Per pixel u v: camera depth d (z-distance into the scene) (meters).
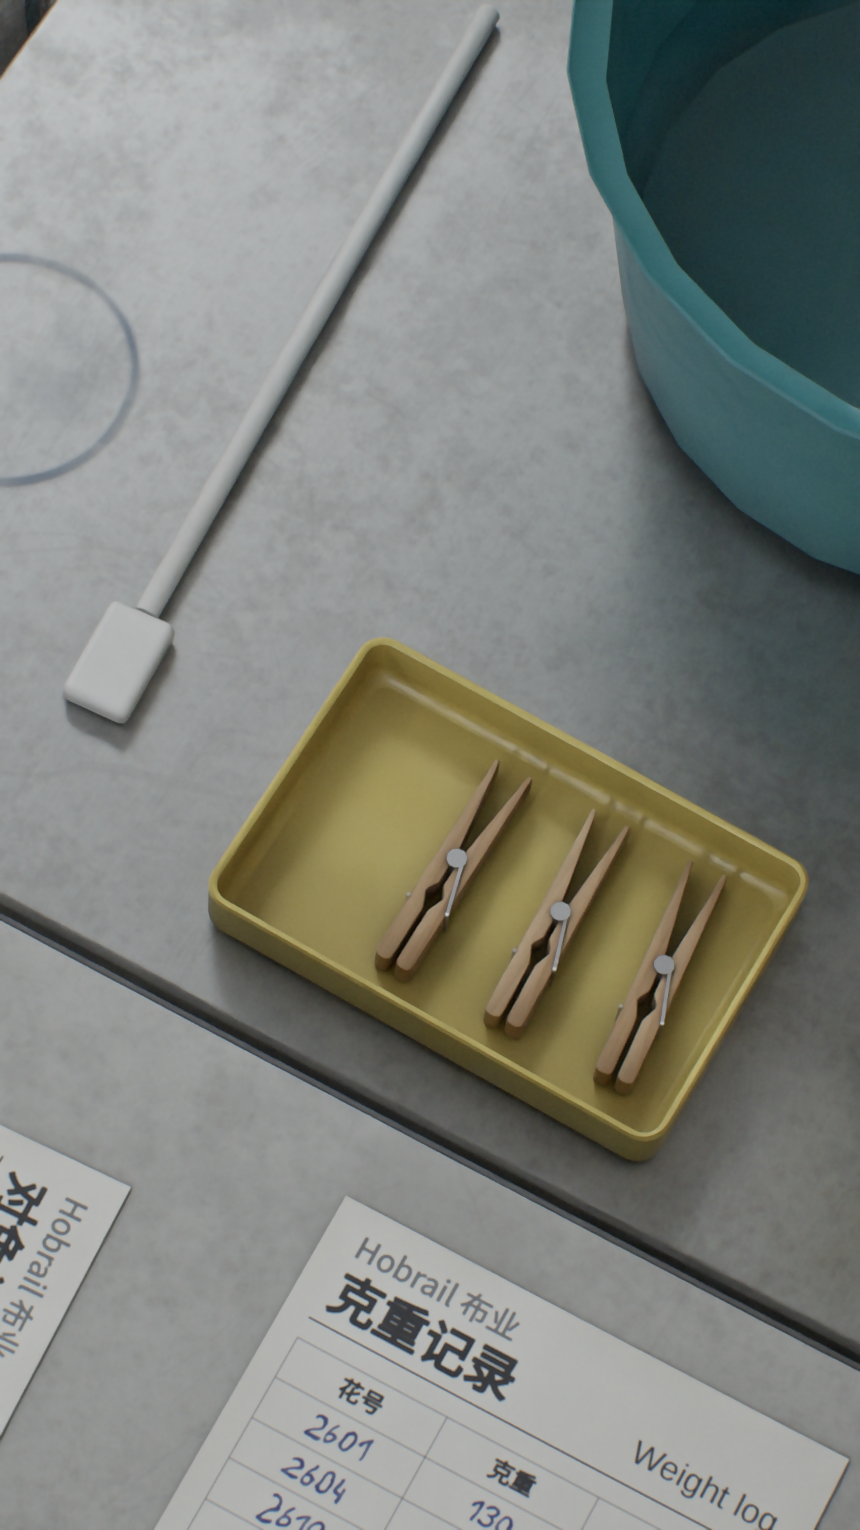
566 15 1.274
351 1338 0.997
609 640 1.177
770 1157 1.111
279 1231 1.009
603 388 1.215
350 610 1.176
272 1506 0.977
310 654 1.169
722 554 1.192
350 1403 0.990
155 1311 0.998
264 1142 1.019
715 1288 1.102
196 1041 1.030
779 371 1.073
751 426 1.124
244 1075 1.027
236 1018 1.119
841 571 1.192
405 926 1.119
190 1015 1.033
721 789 1.159
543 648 1.175
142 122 1.246
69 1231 1.005
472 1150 1.108
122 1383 0.989
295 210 1.235
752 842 1.128
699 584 1.187
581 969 1.128
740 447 1.145
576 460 1.203
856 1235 1.102
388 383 1.211
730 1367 1.001
